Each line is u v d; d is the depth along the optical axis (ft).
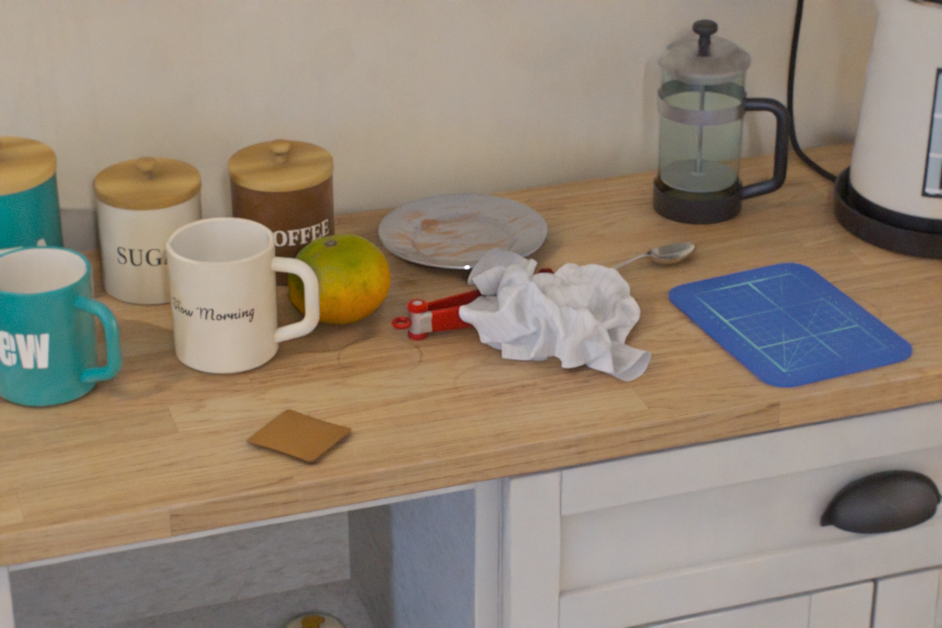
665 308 5.943
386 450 5.311
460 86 6.487
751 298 5.968
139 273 5.925
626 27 6.572
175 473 5.225
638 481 5.500
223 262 5.486
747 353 5.700
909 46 6.055
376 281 5.790
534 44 6.502
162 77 6.189
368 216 6.455
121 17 6.076
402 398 5.529
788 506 5.718
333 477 5.209
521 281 5.756
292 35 6.254
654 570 5.673
